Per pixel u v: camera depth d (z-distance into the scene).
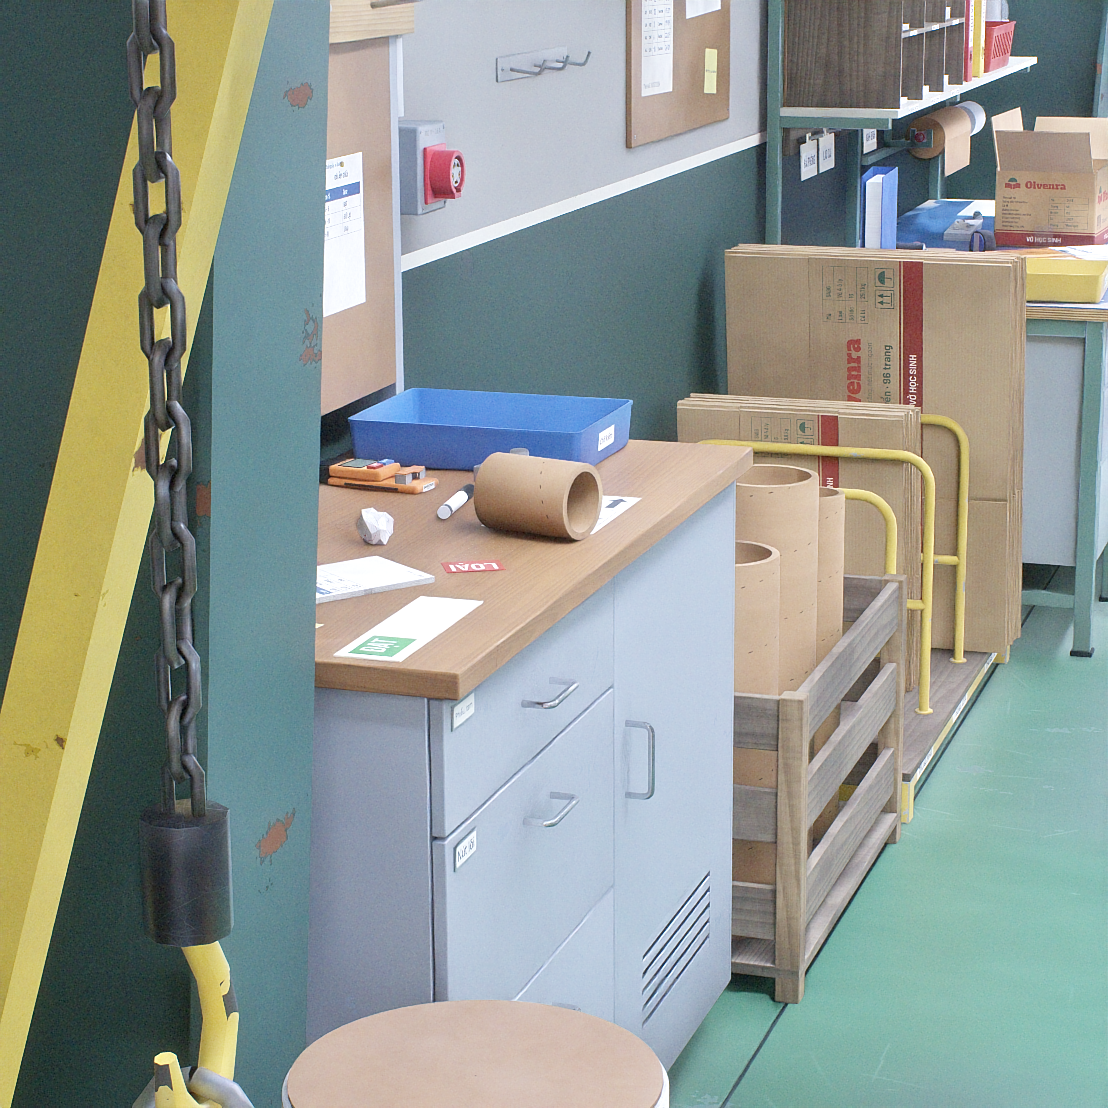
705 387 5.740
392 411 3.856
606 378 5.057
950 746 5.424
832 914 4.378
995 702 5.715
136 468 2.023
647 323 5.289
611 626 3.296
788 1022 4.107
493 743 2.907
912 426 5.249
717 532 3.754
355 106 3.680
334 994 2.871
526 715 3.007
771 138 6.001
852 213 6.835
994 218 7.445
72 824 2.163
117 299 1.982
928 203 7.812
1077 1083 3.890
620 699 3.358
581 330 4.890
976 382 5.514
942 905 4.575
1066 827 4.951
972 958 4.348
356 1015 2.868
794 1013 4.140
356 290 3.729
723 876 3.930
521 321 4.570
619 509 3.437
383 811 2.799
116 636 2.107
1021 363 5.590
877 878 4.702
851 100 5.958
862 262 5.501
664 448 3.814
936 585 5.703
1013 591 5.736
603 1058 2.513
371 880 2.823
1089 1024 4.092
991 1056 3.982
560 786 3.146
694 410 5.328
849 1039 4.045
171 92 1.083
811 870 4.228
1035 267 6.159
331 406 3.676
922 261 5.459
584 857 3.258
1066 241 6.793
